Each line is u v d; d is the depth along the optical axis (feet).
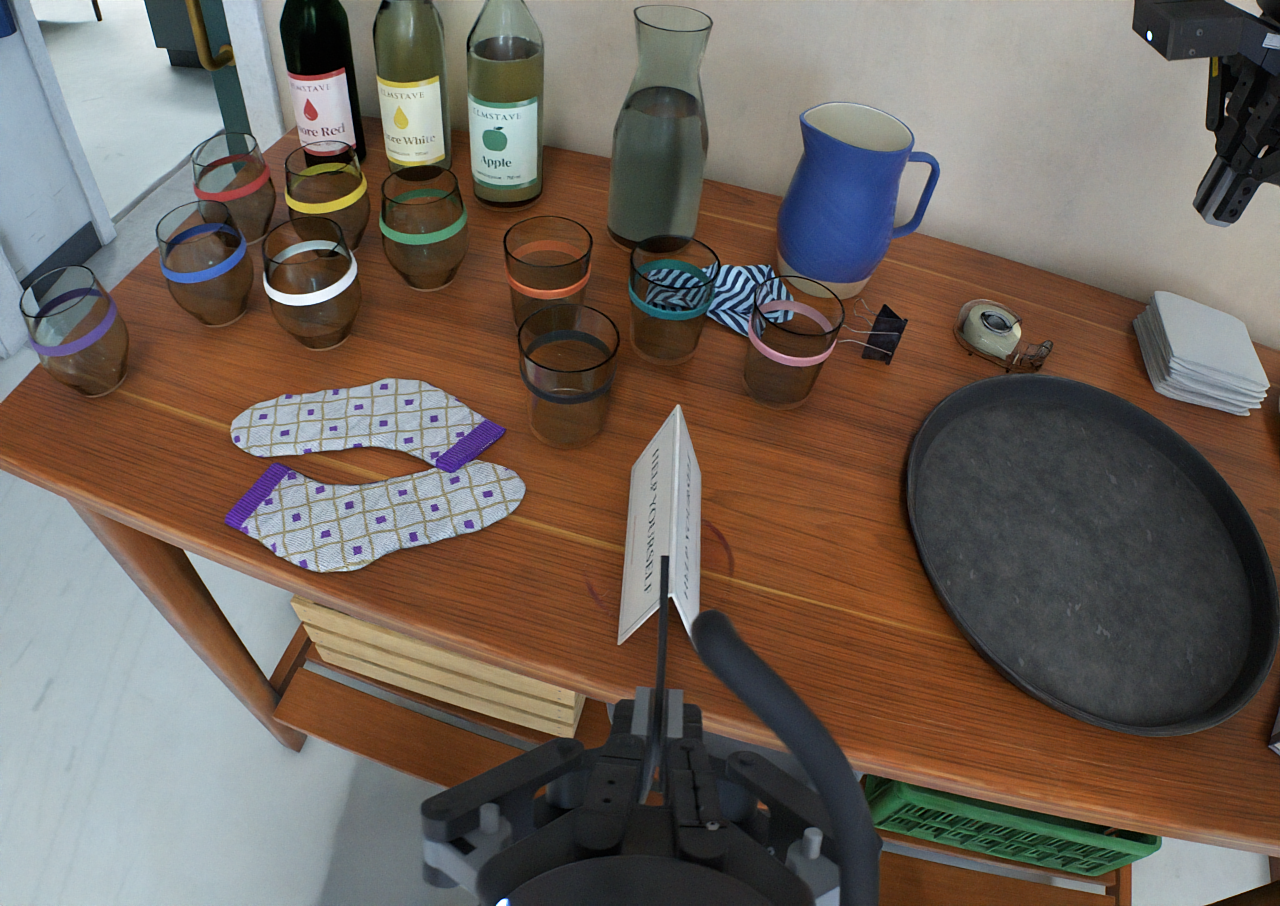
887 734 1.582
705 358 2.283
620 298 2.432
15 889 3.377
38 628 4.401
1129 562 1.883
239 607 4.668
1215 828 1.429
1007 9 2.171
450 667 3.309
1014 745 1.568
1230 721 1.600
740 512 1.939
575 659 1.662
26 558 4.716
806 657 1.694
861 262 2.331
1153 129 2.266
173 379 2.105
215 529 1.799
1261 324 2.604
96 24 11.012
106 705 4.144
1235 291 2.556
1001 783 1.511
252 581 4.796
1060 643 1.721
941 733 1.585
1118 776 1.517
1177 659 1.696
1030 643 1.719
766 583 1.813
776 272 2.576
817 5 2.369
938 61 2.376
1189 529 1.966
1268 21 1.093
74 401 2.028
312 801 3.948
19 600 4.509
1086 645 1.719
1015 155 2.521
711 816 0.637
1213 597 1.819
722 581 1.810
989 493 2.008
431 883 0.648
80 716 4.076
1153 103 2.205
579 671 1.645
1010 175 2.582
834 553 1.877
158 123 8.631
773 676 0.352
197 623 2.877
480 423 2.039
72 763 3.887
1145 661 1.692
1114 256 2.654
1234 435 2.252
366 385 2.097
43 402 2.017
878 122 2.266
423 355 2.221
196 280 2.041
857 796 0.365
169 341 2.204
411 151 2.655
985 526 1.936
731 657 0.344
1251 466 2.165
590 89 2.849
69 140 6.120
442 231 2.193
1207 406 2.329
